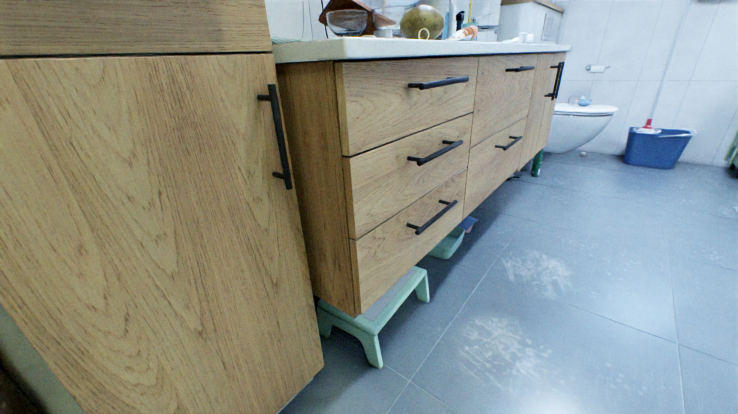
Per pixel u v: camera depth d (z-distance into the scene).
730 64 2.090
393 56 0.503
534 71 1.248
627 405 0.787
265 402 0.672
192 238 0.458
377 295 0.685
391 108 0.553
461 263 1.362
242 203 0.508
